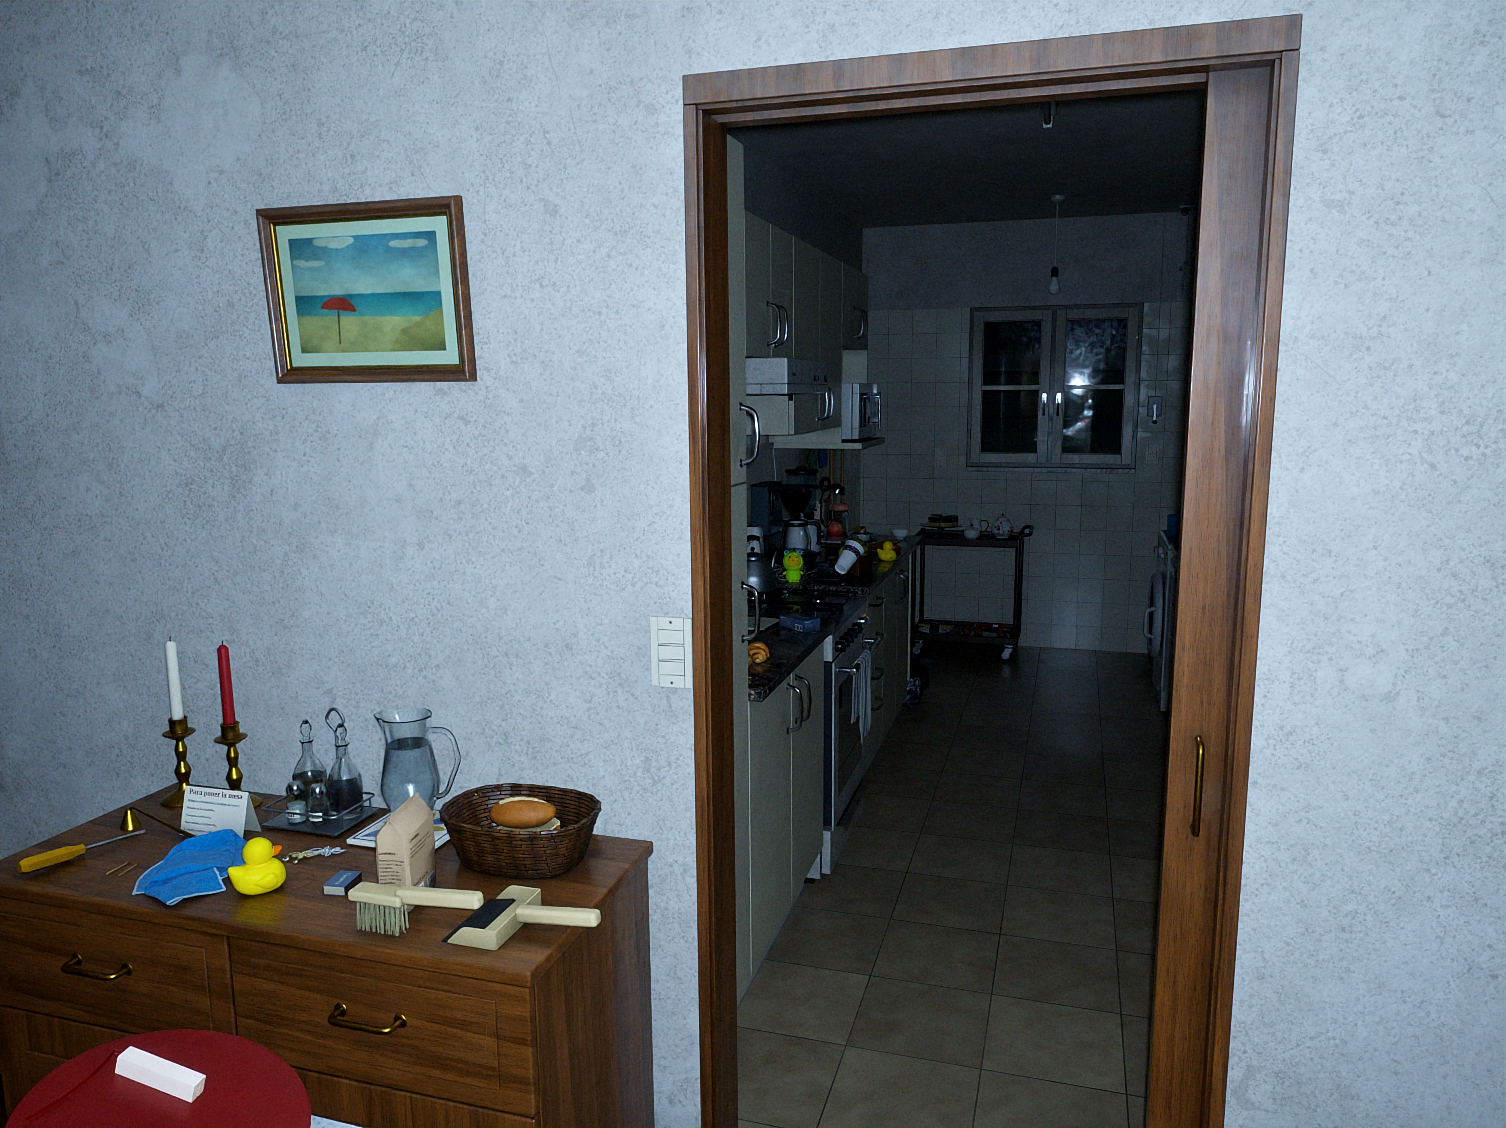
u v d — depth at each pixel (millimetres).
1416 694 1449
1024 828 3903
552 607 1817
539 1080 1463
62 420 2066
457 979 1451
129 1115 945
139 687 2117
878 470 6758
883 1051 2596
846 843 3786
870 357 6660
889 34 1513
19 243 2029
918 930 3174
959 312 6460
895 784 4348
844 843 3642
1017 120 3939
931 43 1498
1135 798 4180
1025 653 6477
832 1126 2333
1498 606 1404
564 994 1525
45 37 1936
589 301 1709
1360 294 1393
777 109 1656
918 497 6710
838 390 4512
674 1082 1896
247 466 1956
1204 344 1494
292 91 1806
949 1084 2471
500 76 1693
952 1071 2518
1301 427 1438
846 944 3097
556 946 1470
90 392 2035
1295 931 1544
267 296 1849
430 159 1751
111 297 1985
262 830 1861
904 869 3578
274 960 1543
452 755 1924
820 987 2876
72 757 2200
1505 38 1305
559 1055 1518
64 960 1666
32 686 2202
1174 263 6073
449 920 1539
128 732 2144
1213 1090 1604
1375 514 1429
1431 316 1374
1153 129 4093
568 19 1646
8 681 2220
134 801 1998
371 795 1991
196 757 2102
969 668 6140
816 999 2819
